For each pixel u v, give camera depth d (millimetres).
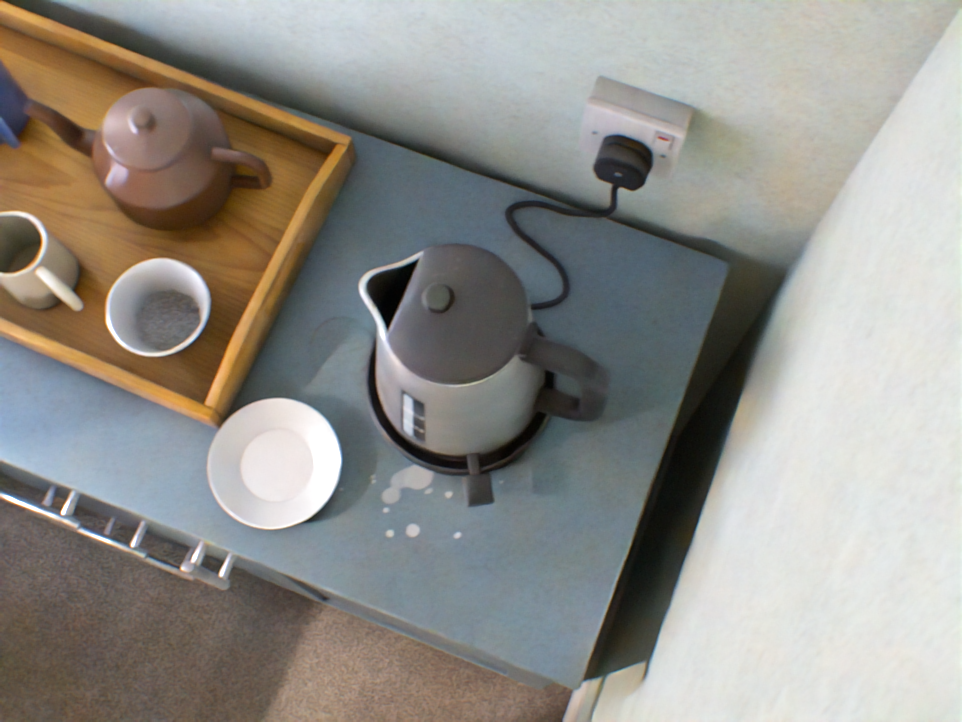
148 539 2001
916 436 487
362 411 1168
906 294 608
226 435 1147
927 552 416
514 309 960
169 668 1944
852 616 483
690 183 1122
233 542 1135
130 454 1160
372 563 1128
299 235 1160
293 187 1222
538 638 1107
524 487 1145
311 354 1184
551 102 1078
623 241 1211
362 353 1183
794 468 745
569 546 1129
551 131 1130
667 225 1225
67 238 1211
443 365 949
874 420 574
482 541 1132
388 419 1151
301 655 1947
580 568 1124
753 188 1086
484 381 957
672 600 1145
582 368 964
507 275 969
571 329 1187
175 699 1931
